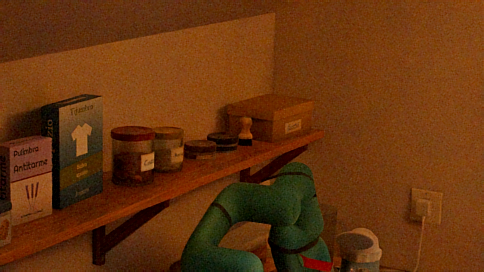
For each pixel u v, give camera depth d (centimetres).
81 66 251.4
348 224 322.6
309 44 318.9
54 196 233.8
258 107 297.4
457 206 306.0
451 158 304.5
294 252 260.9
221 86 302.8
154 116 277.9
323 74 318.4
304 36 319.2
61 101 236.3
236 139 284.9
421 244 312.9
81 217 229.0
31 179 224.3
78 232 224.2
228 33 302.4
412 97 306.9
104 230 262.5
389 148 312.6
